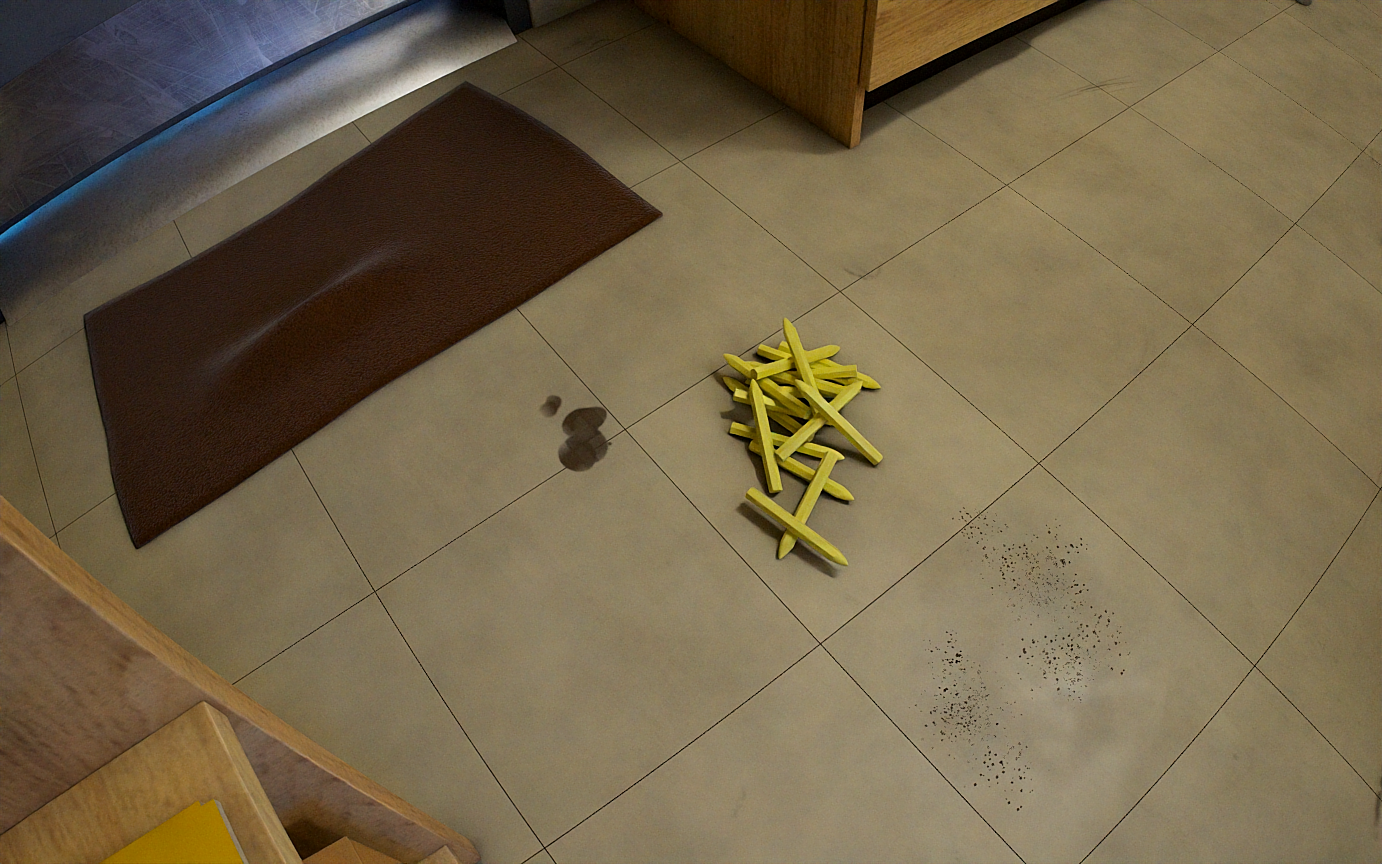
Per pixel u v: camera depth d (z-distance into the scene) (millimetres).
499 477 951
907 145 1220
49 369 1074
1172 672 792
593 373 1022
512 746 791
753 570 879
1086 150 1208
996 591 853
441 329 1061
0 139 1102
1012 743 769
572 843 740
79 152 1217
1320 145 1222
